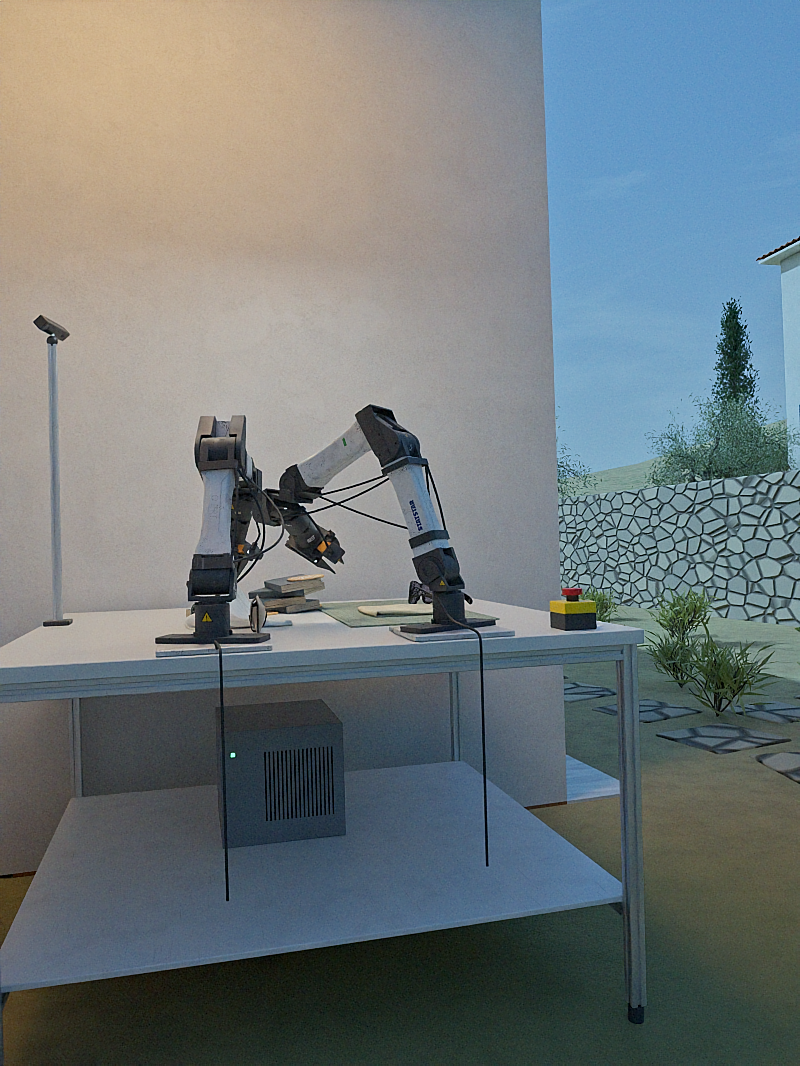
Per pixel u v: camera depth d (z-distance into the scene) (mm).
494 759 2768
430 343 2733
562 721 2847
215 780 2497
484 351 2790
